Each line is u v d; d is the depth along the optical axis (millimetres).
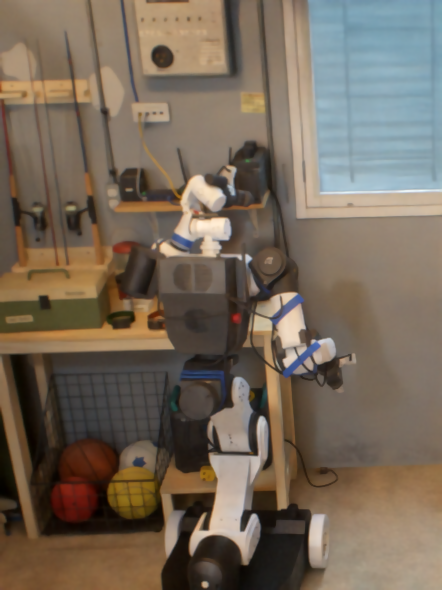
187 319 3137
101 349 3753
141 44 3690
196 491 4024
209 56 3715
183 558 3637
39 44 3777
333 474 4530
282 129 3940
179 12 3648
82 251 4101
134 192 3816
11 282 3726
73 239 4097
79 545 4044
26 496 4007
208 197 3429
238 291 3208
